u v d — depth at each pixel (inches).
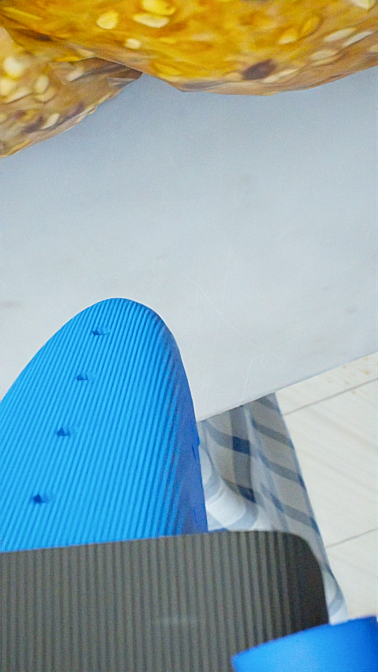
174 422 3.68
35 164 6.47
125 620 2.27
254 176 6.71
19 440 3.60
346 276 7.31
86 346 4.22
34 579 2.33
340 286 7.36
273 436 27.06
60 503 3.22
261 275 7.22
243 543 2.32
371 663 2.00
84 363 4.09
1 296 7.07
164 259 7.04
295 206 6.89
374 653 2.01
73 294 7.13
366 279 7.35
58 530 3.09
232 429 23.26
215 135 6.49
